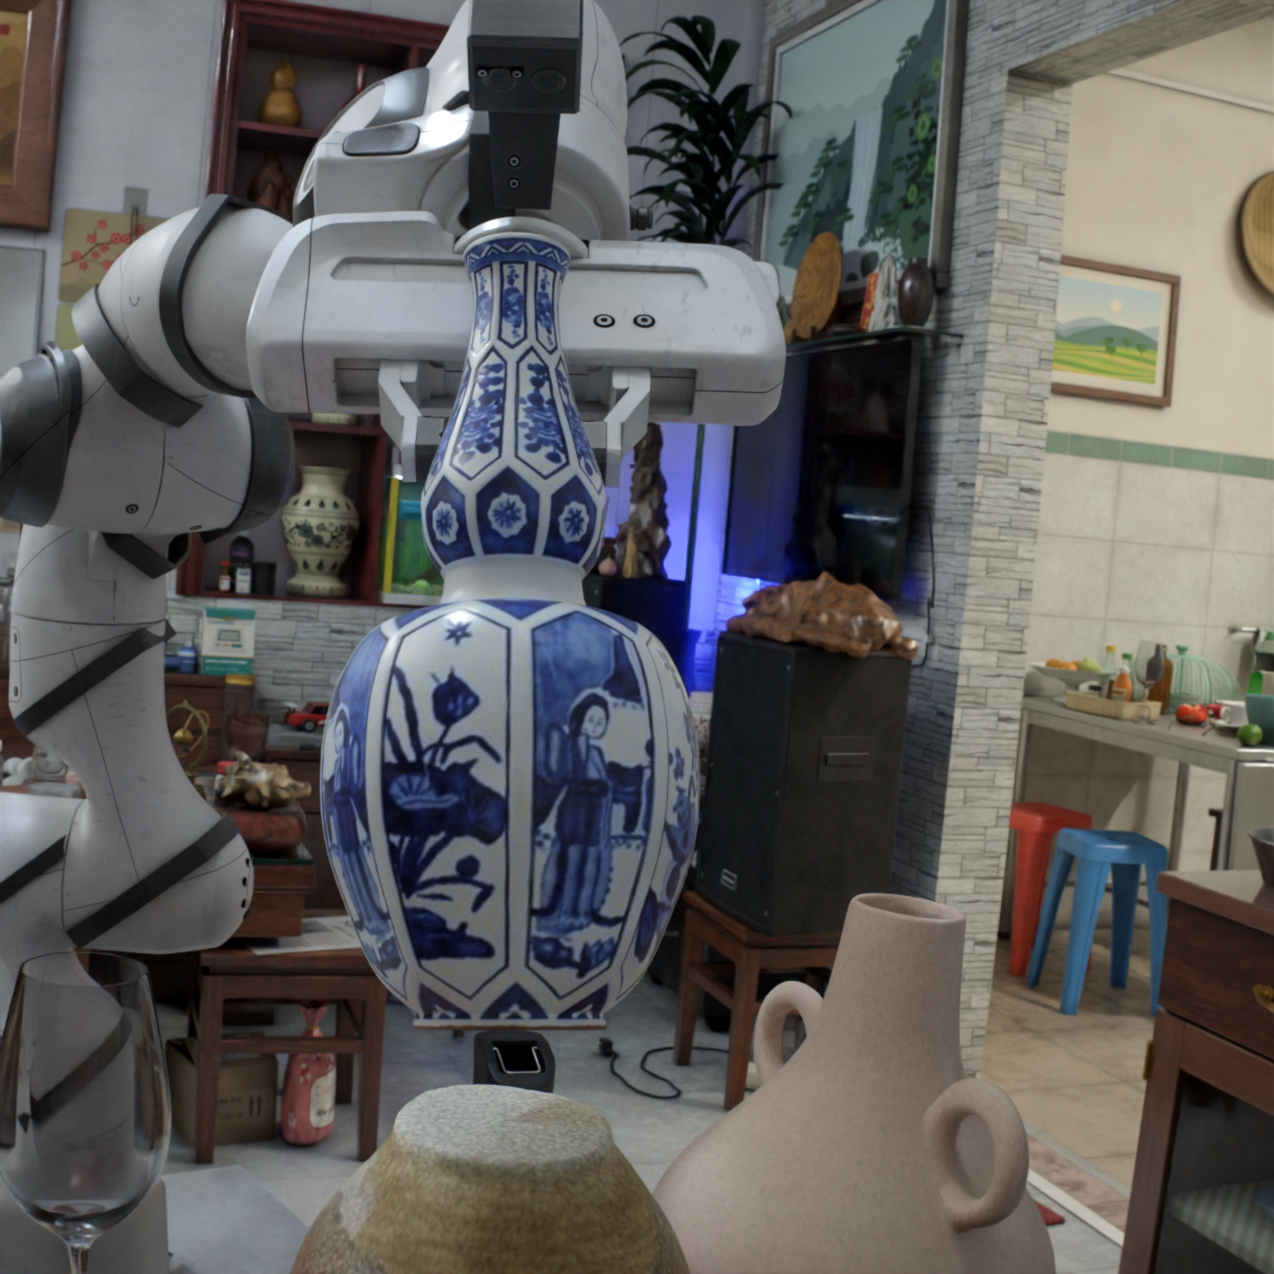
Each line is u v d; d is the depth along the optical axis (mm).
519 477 545
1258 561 5411
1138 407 5206
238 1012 3679
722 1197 796
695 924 3620
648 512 4354
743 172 4519
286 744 4166
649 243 658
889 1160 782
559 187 664
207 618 4109
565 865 496
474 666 504
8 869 1163
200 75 4190
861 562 3758
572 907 499
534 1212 544
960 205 3585
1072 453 5136
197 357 954
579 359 613
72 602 1141
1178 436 5266
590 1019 521
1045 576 5143
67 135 4098
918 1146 788
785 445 4177
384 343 609
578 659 510
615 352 612
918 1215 767
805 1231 764
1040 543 5127
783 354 621
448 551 554
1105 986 4604
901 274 3774
